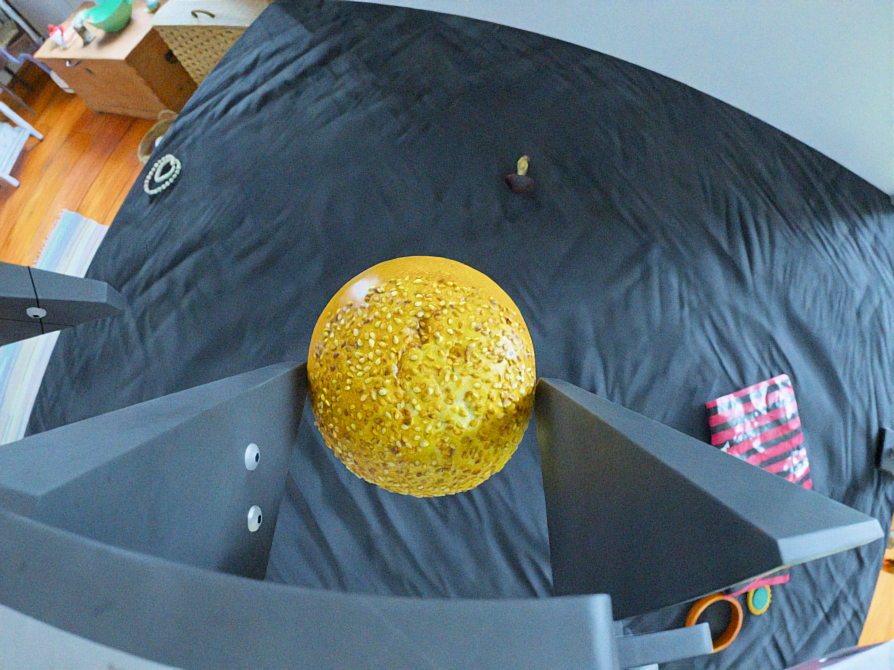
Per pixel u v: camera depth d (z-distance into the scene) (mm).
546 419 114
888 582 1062
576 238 468
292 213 491
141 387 449
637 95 519
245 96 547
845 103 397
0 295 74
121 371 455
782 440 391
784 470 384
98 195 1611
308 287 468
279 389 99
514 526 401
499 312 115
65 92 1854
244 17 1005
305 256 477
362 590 391
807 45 361
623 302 449
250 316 463
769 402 405
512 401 110
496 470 119
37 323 93
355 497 414
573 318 447
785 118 481
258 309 464
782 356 426
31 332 97
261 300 467
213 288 474
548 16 515
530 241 469
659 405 422
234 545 71
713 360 430
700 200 476
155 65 1340
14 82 1675
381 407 103
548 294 454
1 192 1700
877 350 419
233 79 559
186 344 459
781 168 487
